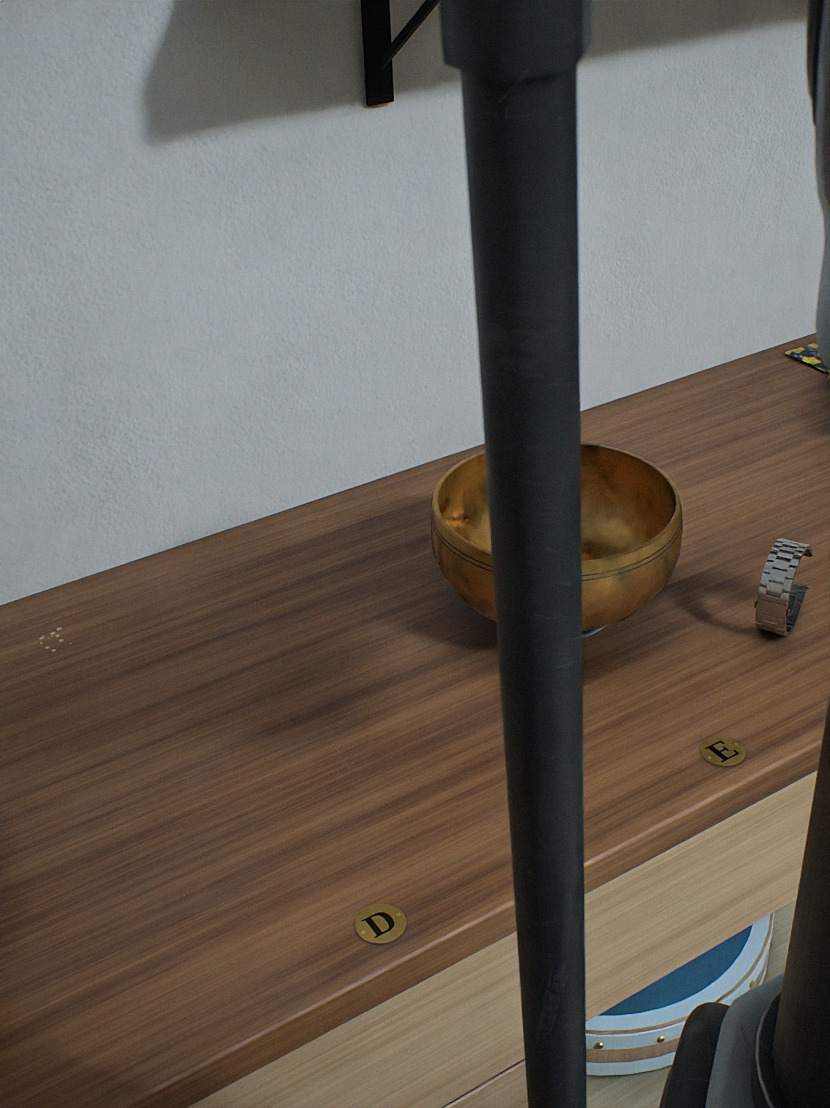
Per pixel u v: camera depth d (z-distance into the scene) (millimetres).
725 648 992
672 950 942
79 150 950
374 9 1016
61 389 1024
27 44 899
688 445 1261
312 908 790
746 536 1122
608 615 946
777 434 1274
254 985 744
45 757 913
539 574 211
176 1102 703
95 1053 710
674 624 1019
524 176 168
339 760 901
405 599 1060
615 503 1074
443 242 1156
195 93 977
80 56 922
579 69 1152
